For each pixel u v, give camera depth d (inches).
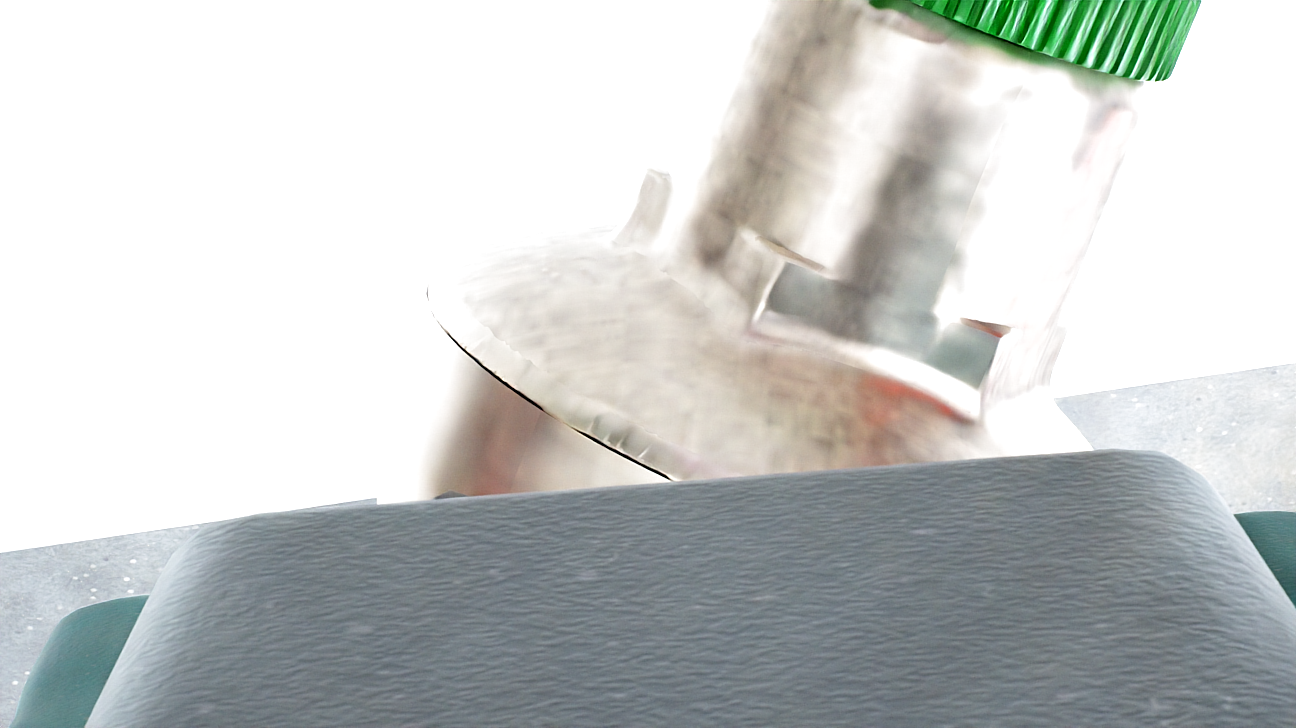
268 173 11.50
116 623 8.11
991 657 3.22
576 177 11.67
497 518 3.86
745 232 8.17
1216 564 3.49
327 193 11.61
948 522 3.70
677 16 11.13
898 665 3.22
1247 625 3.28
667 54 11.26
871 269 8.09
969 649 3.25
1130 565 3.48
